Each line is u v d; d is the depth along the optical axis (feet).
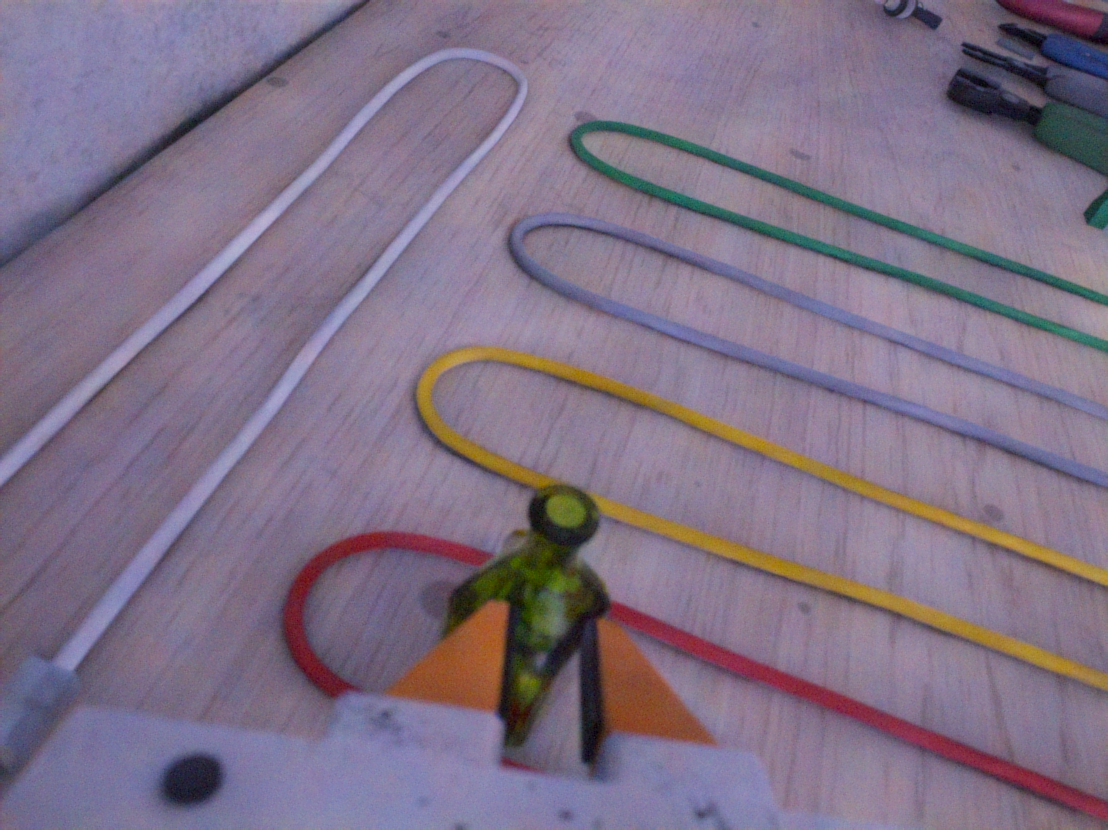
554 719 0.724
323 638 0.727
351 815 0.293
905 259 1.390
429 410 0.910
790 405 1.075
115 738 0.304
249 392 0.893
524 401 0.974
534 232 1.208
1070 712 0.849
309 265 1.052
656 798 0.327
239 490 0.809
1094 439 1.169
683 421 1.006
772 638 0.829
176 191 1.092
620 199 1.320
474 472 0.888
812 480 0.991
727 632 0.823
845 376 1.141
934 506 0.985
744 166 1.457
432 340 1.009
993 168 1.720
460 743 0.365
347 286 1.041
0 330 0.876
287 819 0.287
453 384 0.968
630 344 1.086
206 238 1.043
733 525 0.917
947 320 1.293
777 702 0.783
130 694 0.661
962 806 0.753
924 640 0.869
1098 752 0.824
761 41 1.914
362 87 1.378
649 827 0.313
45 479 0.771
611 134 1.457
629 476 0.932
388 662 0.726
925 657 0.855
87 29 0.982
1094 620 0.940
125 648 0.685
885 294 1.304
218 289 0.988
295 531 0.792
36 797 0.277
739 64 1.794
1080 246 1.567
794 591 0.875
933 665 0.850
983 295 1.367
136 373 0.877
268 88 1.312
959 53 2.166
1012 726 0.822
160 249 1.012
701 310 1.170
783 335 1.173
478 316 1.057
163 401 0.860
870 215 1.441
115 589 0.696
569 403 0.989
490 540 0.834
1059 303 1.405
